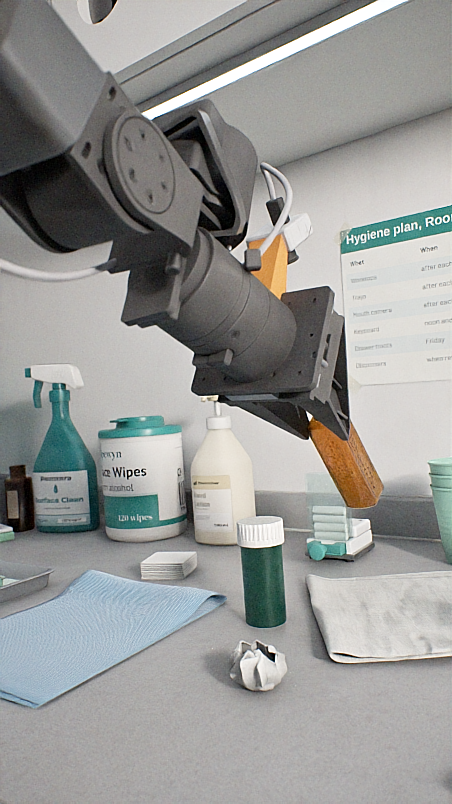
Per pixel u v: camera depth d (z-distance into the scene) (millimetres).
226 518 793
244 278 361
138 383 1065
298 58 607
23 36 226
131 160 270
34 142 246
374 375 805
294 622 504
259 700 375
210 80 614
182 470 901
